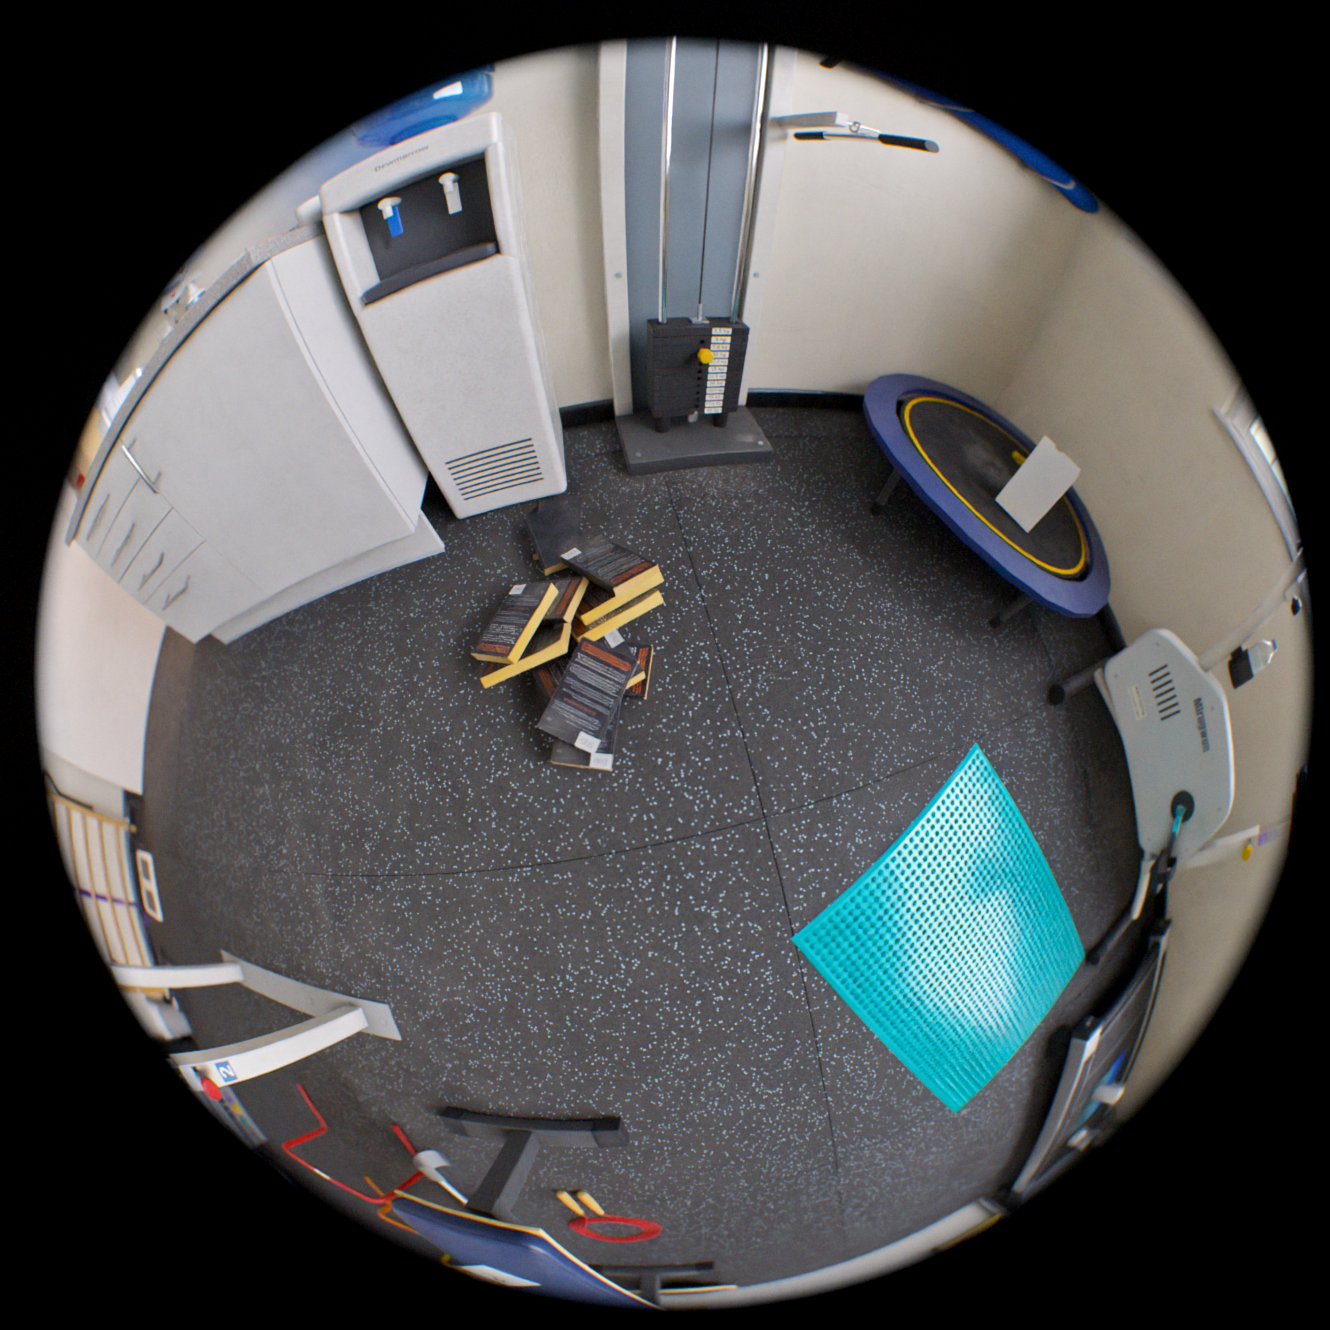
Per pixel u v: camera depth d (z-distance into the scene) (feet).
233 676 2.449
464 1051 1.585
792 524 3.082
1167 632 1.515
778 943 1.998
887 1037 1.668
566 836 2.209
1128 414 1.530
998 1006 1.633
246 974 1.340
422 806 2.215
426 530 2.651
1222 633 1.043
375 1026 1.522
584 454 3.341
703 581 2.847
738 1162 1.254
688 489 3.183
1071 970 1.603
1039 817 2.225
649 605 2.476
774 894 2.112
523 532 2.990
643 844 2.211
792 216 1.600
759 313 2.457
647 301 2.306
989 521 2.425
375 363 1.587
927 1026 1.664
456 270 1.129
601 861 2.166
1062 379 2.236
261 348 0.661
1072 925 1.802
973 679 2.641
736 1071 1.647
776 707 2.528
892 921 2.005
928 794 2.326
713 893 2.114
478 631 2.667
